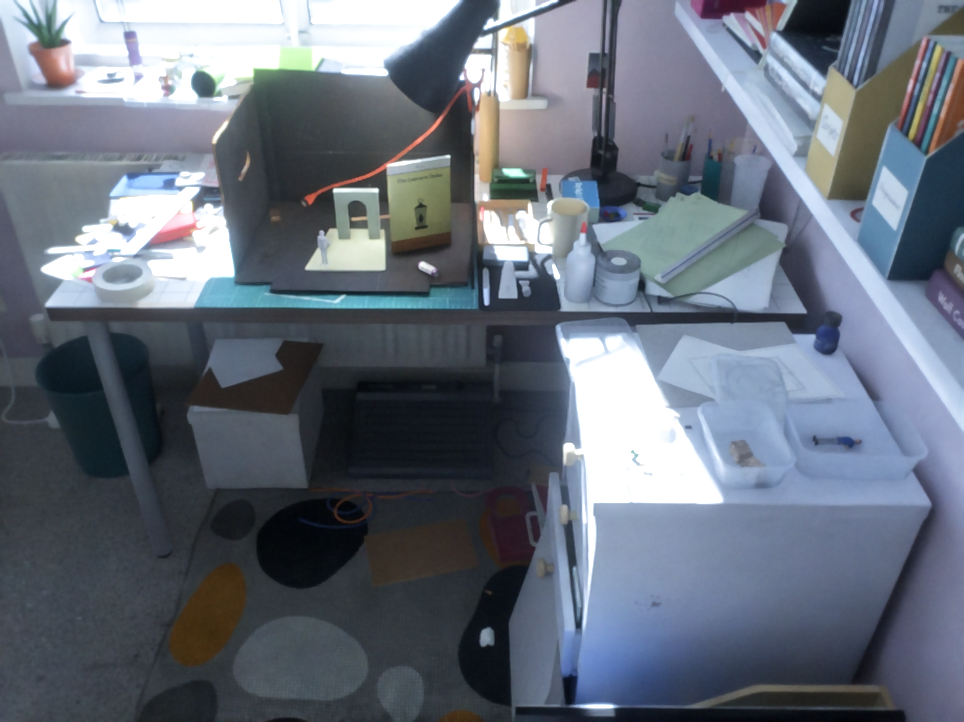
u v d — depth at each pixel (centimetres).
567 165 217.8
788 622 134.4
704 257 165.6
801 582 128.9
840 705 134.9
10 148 215.9
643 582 129.0
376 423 234.7
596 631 135.9
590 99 207.9
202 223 183.0
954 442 119.0
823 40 122.1
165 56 209.0
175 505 218.8
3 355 253.3
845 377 142.2
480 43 231.8
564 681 167.9
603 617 133.9
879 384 141.2
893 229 86.0
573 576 148.3
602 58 181.7
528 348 250.9
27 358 253.3
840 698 133.9
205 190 195.5
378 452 227.8
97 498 220.6
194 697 174.6
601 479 122.3
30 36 210.5
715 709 123.2
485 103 192.7
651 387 139.6
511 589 196.9
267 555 204.9
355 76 176.6
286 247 174.8
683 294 157.9
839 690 133.0
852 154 99.2
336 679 178.2
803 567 126.9
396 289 162.0
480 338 238.1
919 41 91.8
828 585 129.2
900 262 86.4
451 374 254.7
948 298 80.6
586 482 137.9
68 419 213.1
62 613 191.8
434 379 255.8
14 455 233.4
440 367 253.9
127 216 180.0
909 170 83.0
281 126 183.0
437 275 165.5
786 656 139.5
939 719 122.2
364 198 172.1
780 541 123.7
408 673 179.5
